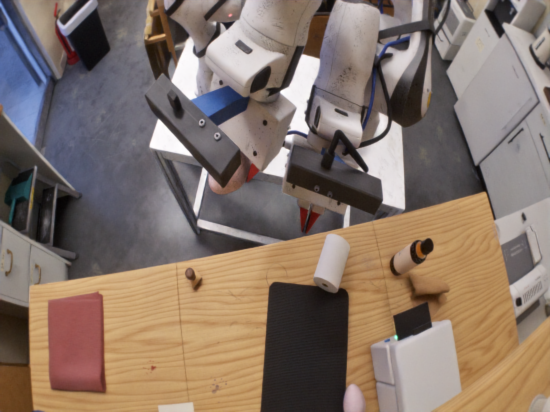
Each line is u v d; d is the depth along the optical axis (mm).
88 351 627
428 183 1864
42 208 1404
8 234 953
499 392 222
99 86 1958
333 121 351
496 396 221
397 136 974
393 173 925
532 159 1301
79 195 1660
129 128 1849
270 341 680
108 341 647
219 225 1537
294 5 258
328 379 658
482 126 1757
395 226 794
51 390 580
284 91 996
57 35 1765
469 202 839
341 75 375
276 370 659
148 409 607
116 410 595
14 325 1195
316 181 321
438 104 2110
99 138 1815
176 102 254
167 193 1721
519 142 1402
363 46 357
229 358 664
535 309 869
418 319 602
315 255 755
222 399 632
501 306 732
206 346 668
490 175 1737
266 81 295
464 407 219
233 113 319
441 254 776
